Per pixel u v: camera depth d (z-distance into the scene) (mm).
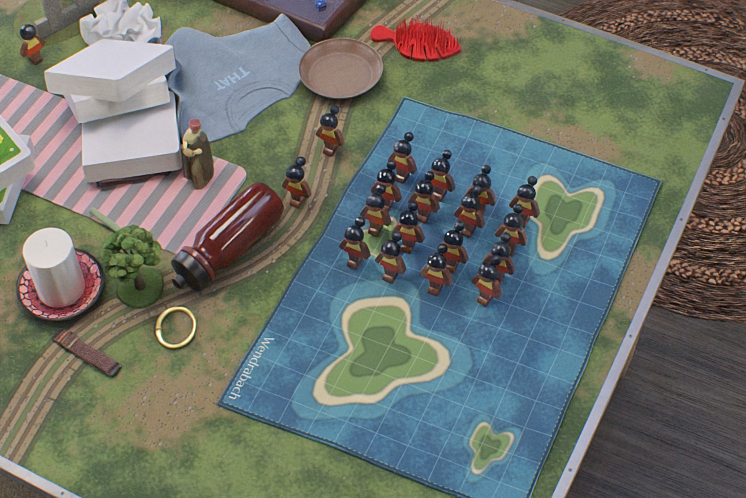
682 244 3127
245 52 2250
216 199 2059
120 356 1882
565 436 1798
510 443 1789
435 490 1748
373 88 2211
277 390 1843
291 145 2132
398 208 2046
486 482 1751
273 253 1996
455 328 1907
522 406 1825
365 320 1916
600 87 2212
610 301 1933
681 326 2980
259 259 1989
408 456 1776
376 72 2218
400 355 1879
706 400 2857
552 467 1768
